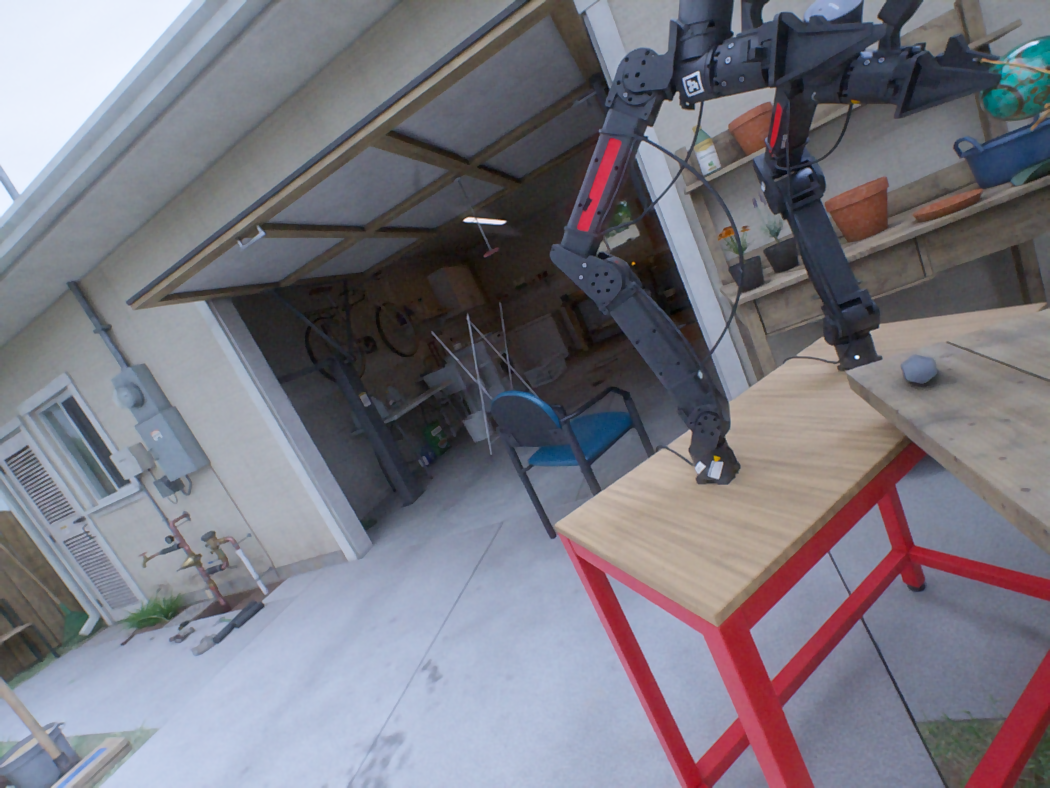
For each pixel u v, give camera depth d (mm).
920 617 1178
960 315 898
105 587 4664
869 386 606
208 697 2406
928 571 1287
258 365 3104
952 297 1859
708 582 530
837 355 892
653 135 1952
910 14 535
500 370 6266
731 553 558
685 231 2035
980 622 1105
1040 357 500
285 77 2210
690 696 1251
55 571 4914
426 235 3884
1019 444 396
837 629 1097
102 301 3228
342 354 3884
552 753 1272
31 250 2624
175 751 2078
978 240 1364
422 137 2176
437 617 2163
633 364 5327
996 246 1357
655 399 3773
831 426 727
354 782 1476
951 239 1381
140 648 3602
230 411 3221
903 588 1273
